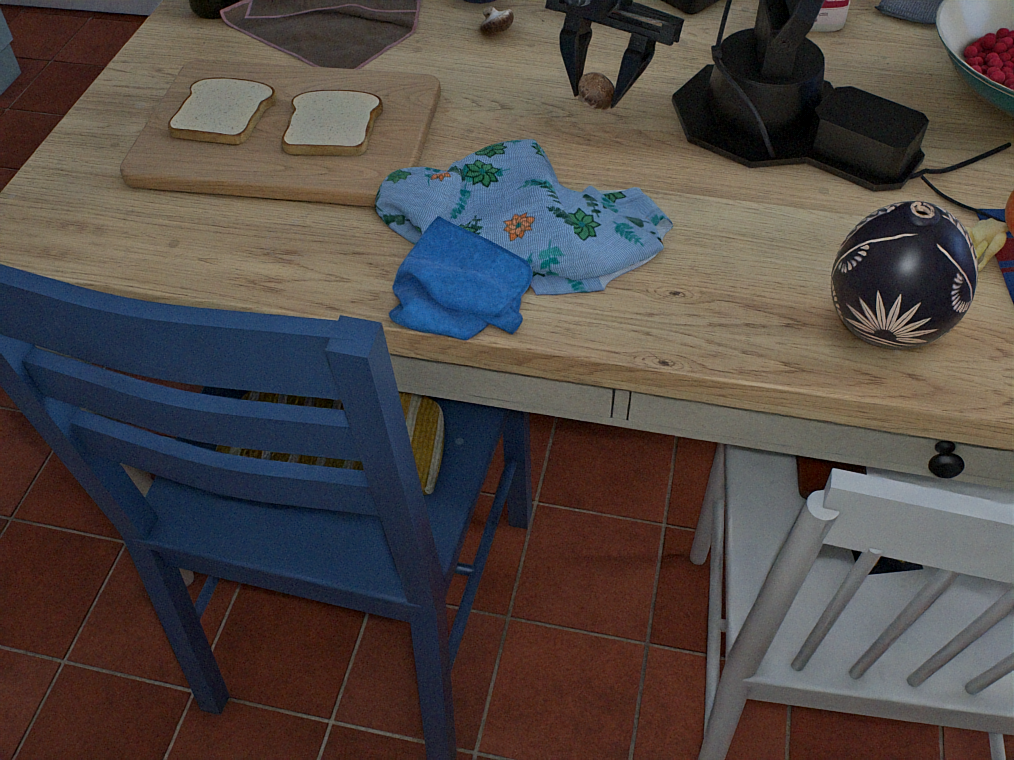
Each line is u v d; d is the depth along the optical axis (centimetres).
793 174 116.0
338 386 79.9
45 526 177.8
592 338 100.0
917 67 129.9
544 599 166.6
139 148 117.9
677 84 128.1
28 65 273.9
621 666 158.7
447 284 101.4
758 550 120.0
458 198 110.8
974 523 73.8
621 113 124.2
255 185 113.4
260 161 115.8
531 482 181.7
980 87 116.2
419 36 136.5
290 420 88.2
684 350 98.7
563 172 116.9
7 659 161.0
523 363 100.8
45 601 167.7
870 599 115.5
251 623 164.6
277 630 163.7
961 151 118.4
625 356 98.3
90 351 84.1
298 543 121.7
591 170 117.0
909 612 90.0
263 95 122.1
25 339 86.7
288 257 108.4
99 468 109.5
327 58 133.2
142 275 107.0
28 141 251.2
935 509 73.8
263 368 80.5
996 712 106.6
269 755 150.5
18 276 81.5
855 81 128.0
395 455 87.7
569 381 101.4
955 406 93.6
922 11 135.9
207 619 165.2
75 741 152.1
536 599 166.6
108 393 91.8
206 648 145.1
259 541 122.0
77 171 118.9
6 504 180.5
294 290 105.1
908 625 92.4
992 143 119.3
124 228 112.0
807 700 113.5
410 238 109.4
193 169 115.1
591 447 186.5
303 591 123.8
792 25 108.8
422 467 125.4
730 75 115.7
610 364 98.1
